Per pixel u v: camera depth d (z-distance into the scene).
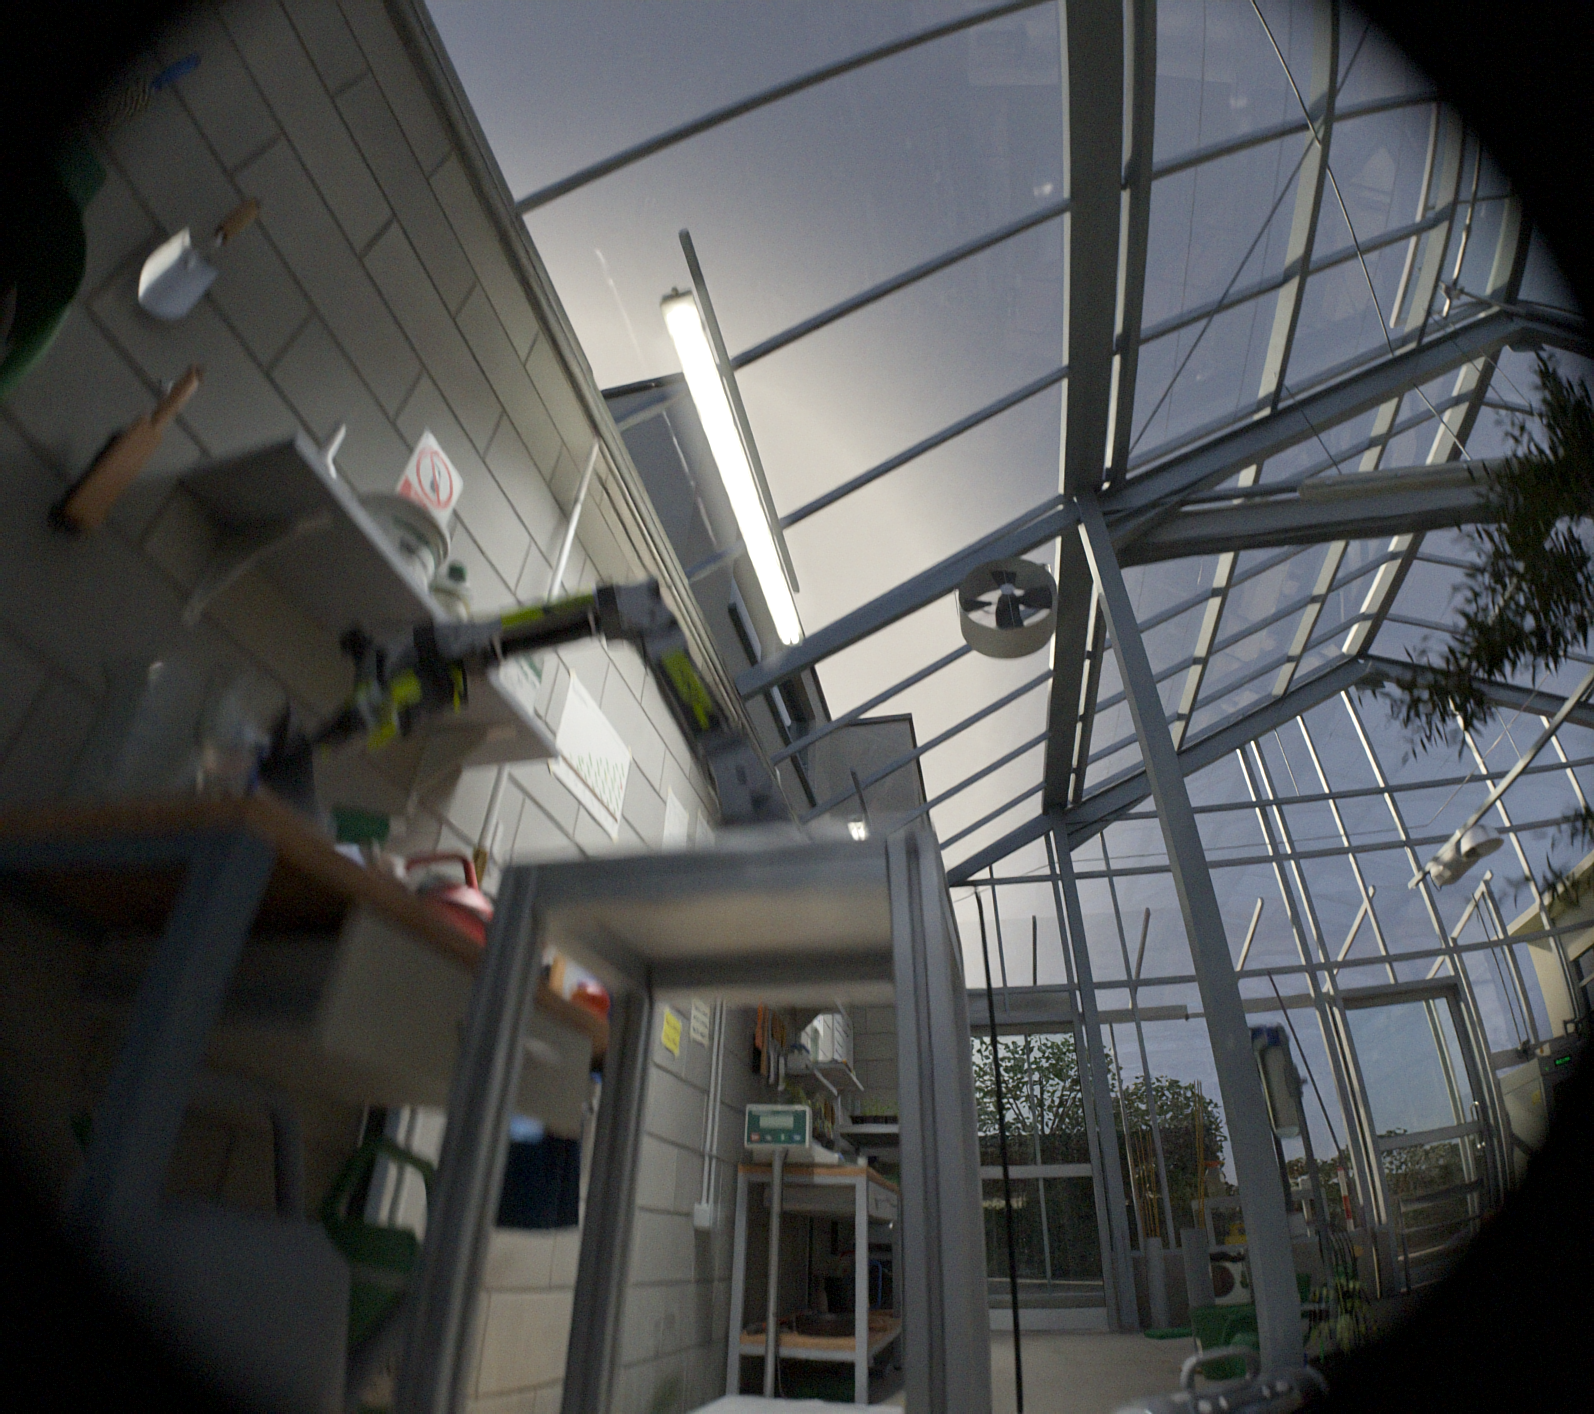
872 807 7.273
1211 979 2.485
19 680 0.772
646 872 0.686
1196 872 2.702
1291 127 2.860
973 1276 0.655
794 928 0.809
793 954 0.876
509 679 1.493
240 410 1.121
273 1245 0.550
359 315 1.408
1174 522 3.814
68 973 0.784
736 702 3.754
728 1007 3.114
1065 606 4.655
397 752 1.411
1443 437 4.881
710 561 3.255
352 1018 0.642
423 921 0.745
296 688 1.192
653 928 0.829
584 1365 0.694
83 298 0.864
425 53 1.606
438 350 1.658
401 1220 1.237
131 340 0.936
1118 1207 4.809
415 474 1.542
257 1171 0.985
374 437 1.430
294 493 1.021
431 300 1.644
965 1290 0.446
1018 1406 0.479
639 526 2.619
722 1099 2.912
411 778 1.441
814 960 0.874
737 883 0.655
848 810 7.318
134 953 0.732
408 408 1.540
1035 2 2.247
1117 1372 2.960
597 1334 0.704
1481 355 3.918
